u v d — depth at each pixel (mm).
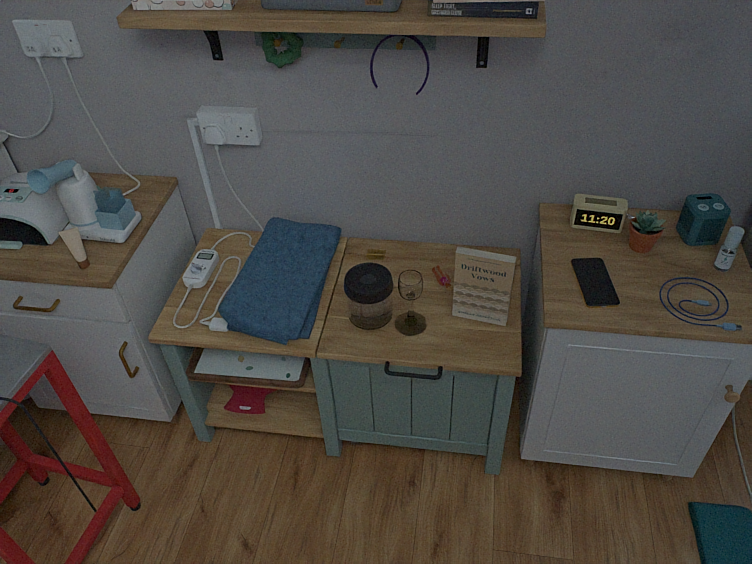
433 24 1182
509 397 1527
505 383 1494
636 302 1358
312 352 1494
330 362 1551
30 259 1509
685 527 1641
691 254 1458
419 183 1656
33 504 1761
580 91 1424
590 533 1640
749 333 1285
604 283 1390
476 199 1663
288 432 1786
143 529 1697
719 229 1444
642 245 1446
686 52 1333
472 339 1502
